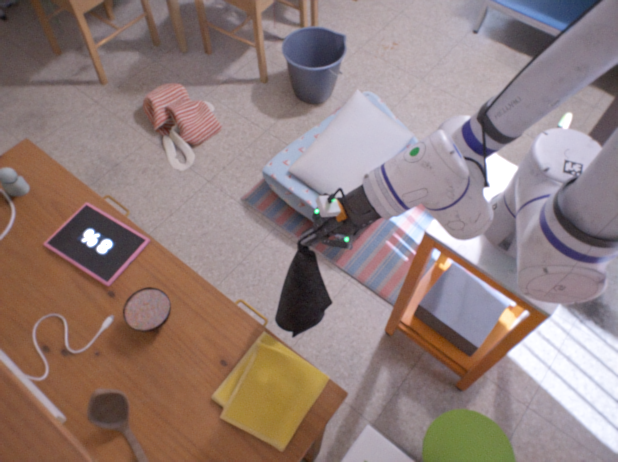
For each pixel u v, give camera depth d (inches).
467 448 57.29
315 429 38.81
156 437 38.36
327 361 73.51
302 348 74.47
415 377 72.47
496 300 67.95
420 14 115.55
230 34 98.60
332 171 81.11
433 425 58.54
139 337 42.42
